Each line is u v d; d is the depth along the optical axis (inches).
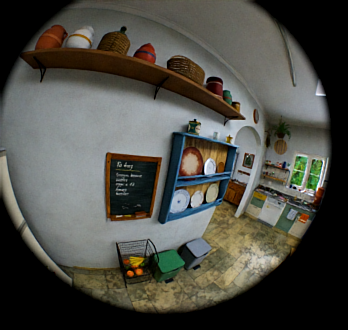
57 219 18.91
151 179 31.70
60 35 9.37
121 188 27.93
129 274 20.92
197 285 23.05
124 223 29.95
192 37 30.84
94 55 14.26
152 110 29.49
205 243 43.48
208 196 44.72
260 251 34.35
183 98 33.36
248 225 71.42
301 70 14.22
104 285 16.70
